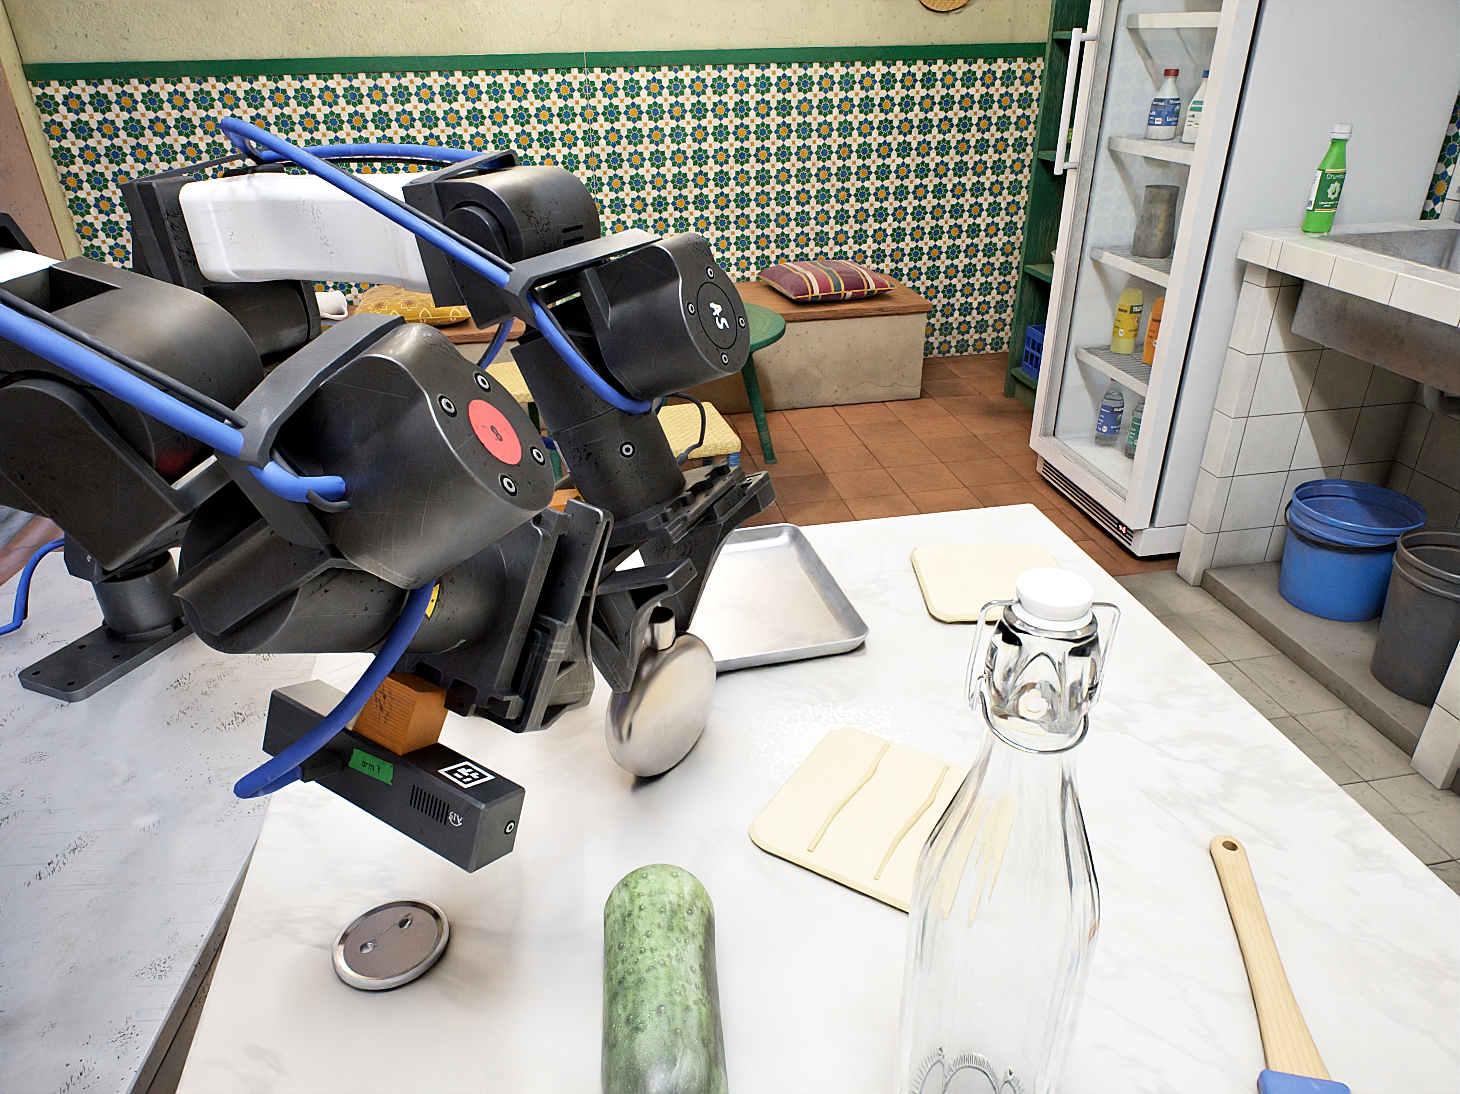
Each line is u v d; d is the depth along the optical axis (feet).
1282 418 7.450
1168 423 7.744
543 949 1.661
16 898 1.938
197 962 1.805
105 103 10.541
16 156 10.220
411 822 1.270
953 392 12.414
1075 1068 1.457
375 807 1.299
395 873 1.817
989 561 2.770
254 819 2.124
